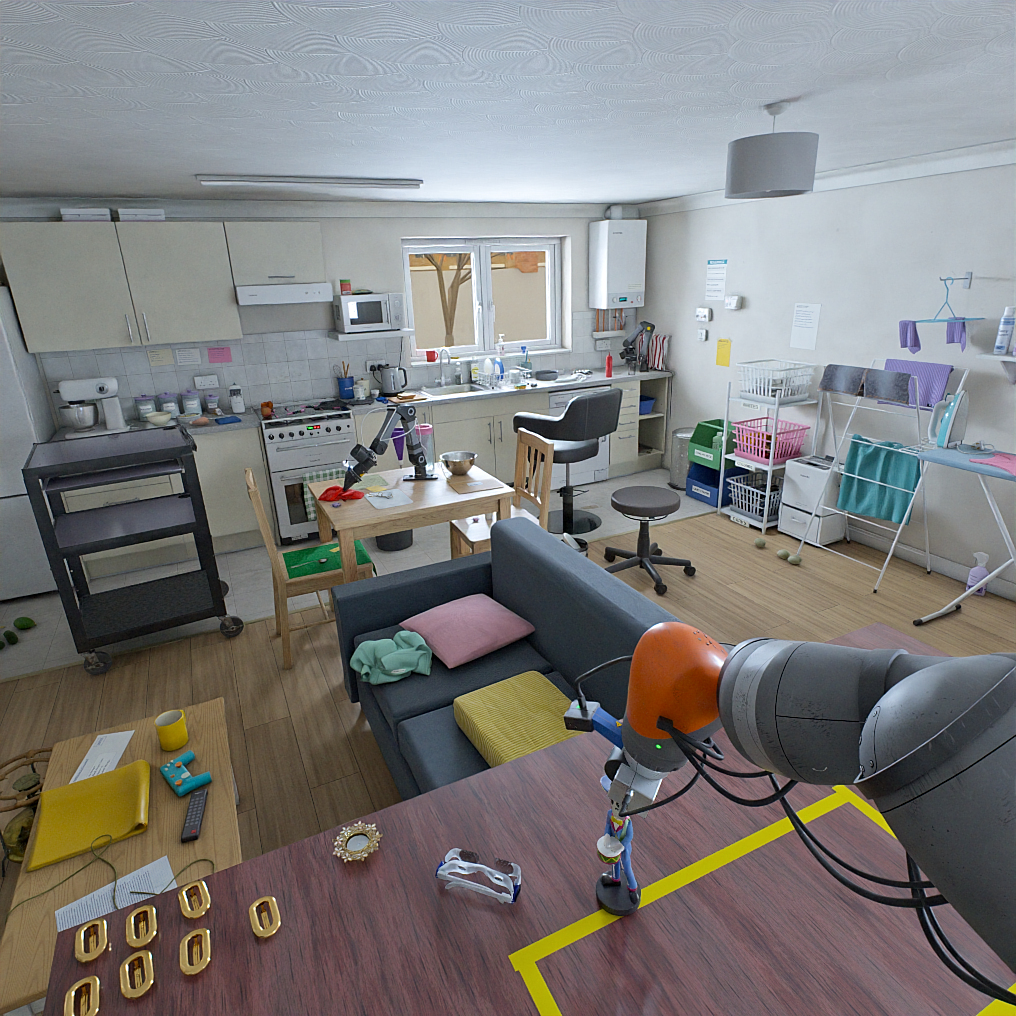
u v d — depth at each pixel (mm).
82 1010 881
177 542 4294
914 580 3777
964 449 3176
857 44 1644
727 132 2685
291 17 1344
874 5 1395
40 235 3706
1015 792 389
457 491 3232
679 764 848
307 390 4908
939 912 975
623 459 5735
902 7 1412
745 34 1542
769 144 2170
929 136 2942
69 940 982
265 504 4474
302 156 2866
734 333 4970
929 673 464
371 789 2385
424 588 2698
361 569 3127
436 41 1513
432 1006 875
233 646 3354
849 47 1665
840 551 4188
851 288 4041
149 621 3238
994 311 3353
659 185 4362
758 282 4678
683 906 999
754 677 637
